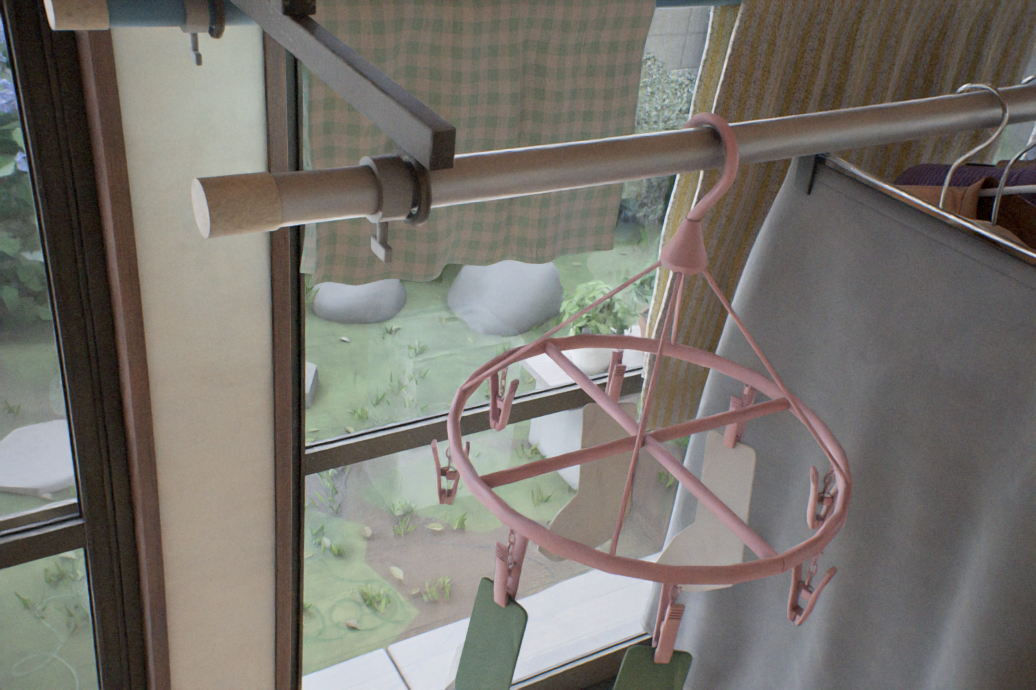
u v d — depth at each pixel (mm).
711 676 1328
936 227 923
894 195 1131
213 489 1470
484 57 1050
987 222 969
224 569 1553
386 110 630
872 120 801
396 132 624
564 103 1120
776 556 759
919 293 942
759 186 1341
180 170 1221
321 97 986
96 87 1127
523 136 1129
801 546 772
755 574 751
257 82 1214
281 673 1710
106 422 1408
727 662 1309
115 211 1200
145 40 1135
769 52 1217
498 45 1051
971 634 954
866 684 1117
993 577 926
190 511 1470
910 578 1027
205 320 1332
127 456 1444
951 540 984
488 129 1094
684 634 1350
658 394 1444
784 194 1066
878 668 1095
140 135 1180
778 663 1226
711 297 1396
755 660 1265
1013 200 1039
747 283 1126
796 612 823
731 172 728
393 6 976
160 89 1166
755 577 752
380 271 1114
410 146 611
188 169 1225
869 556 1062
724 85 1214
